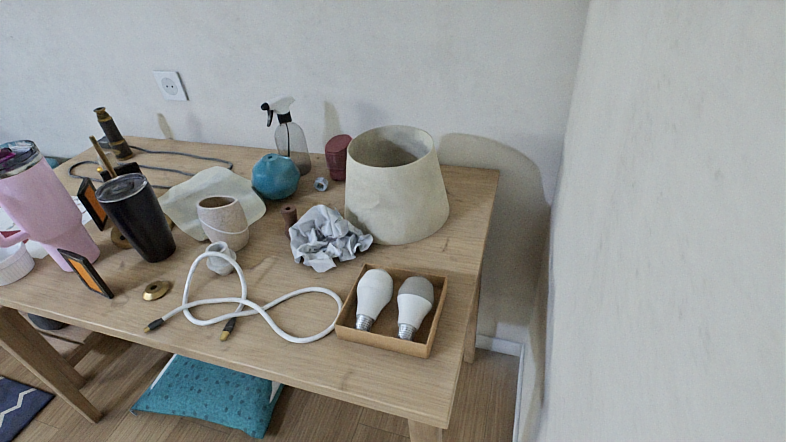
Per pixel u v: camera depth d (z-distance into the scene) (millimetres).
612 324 304
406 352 626
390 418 1305
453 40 869
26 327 1290
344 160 993
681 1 243
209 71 1110
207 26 1028
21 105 1446
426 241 826
